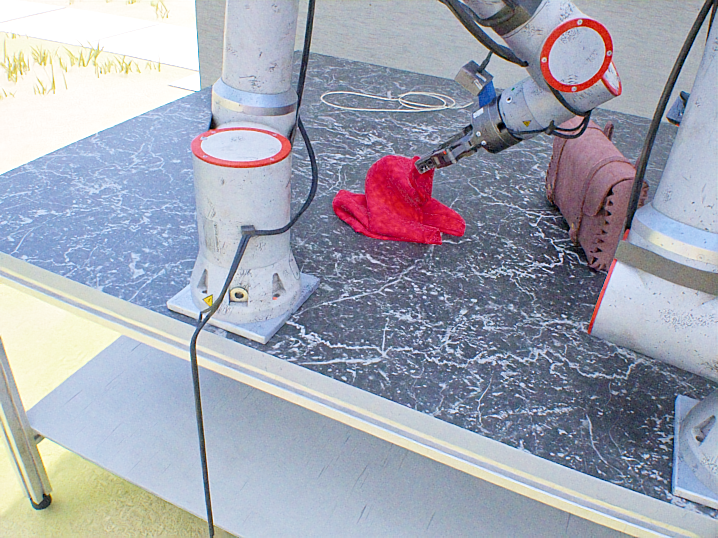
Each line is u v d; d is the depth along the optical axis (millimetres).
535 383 742
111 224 986
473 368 757
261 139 746
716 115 512
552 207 1148
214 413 1350
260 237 737
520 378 748
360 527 1140
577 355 792
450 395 715
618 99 1712
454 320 836
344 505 1178
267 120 802
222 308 771
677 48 1587
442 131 1448
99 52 4371
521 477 697
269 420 1343
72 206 1026
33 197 1043
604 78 764
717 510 598
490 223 1078
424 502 1196
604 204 916
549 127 837
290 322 807
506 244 1020
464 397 714
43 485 1359
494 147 888
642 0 1570
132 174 1142
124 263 896
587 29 637
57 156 1187
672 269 551
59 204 1029
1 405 1185
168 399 1375
